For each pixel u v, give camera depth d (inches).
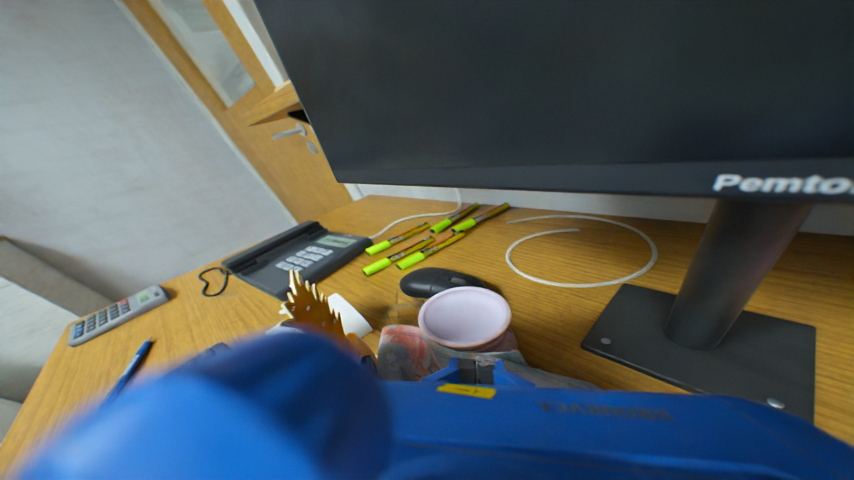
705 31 2.74
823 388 6.96
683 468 2.78
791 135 2.76
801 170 2.87
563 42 3.53
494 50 4.12
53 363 16.48
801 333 7.93
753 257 5.73
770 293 9.67
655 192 3.84
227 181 65.27
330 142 8.91
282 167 49.99
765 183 3.09
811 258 10.59
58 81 45.98
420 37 4.77
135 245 58.14
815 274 9.93
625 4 2.99
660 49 3.01
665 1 2.80
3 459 10.93
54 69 45.39
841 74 2.40
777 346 7.77
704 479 2.64
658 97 3.24
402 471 2.42
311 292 7.22
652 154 3.59
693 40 2.83
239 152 60.74
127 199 55.34
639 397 3.94
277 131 40.37
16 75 43.31
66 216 50.86
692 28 2.79
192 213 62.77
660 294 10.31
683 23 2.80
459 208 22.02
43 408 13.09
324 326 7.00
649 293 10.47
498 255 15.80
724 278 6.31
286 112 19.89
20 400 43.60
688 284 7.20
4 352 41.08
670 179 3.64
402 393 4.34
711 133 3.12
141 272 60.05
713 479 2.63
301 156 41.05
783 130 2.78
